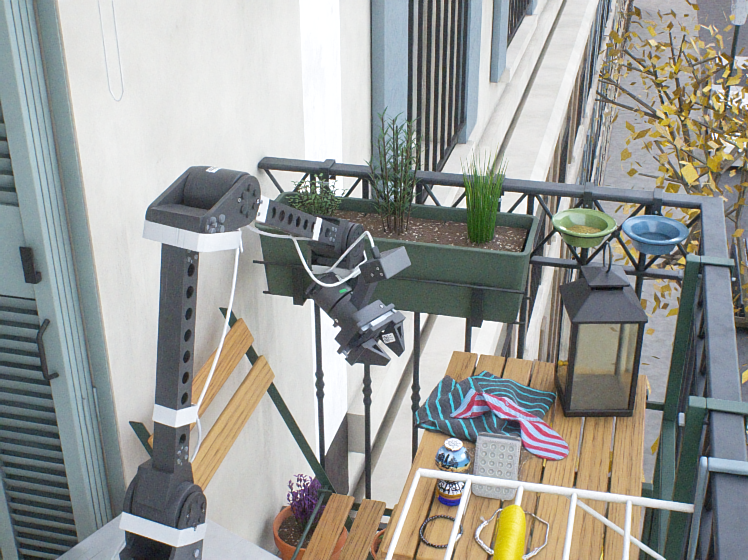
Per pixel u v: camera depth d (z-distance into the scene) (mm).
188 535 1288
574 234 1843
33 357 1508
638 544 1283
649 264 1982
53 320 1462
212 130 1841
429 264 1882
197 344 1885
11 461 1628
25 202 1383
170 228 1210
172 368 1250
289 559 2357
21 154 1350
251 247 2105
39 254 1416
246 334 1928
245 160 2017
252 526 2314
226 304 2004
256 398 1893
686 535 1685
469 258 1854
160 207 1226
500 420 1710
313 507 2315
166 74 1637
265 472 2362
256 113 2046
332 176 2100
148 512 1285
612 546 1484
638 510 1552
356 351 1615
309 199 2065
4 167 1378
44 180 1388
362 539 1915
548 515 1544
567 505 1564
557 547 1484
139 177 1586
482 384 1825
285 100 2207
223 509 2118
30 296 1460
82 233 1461
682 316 1721
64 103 1373
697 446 1339
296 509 2340
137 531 1288
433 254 1869
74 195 1435
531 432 1703
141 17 1534
